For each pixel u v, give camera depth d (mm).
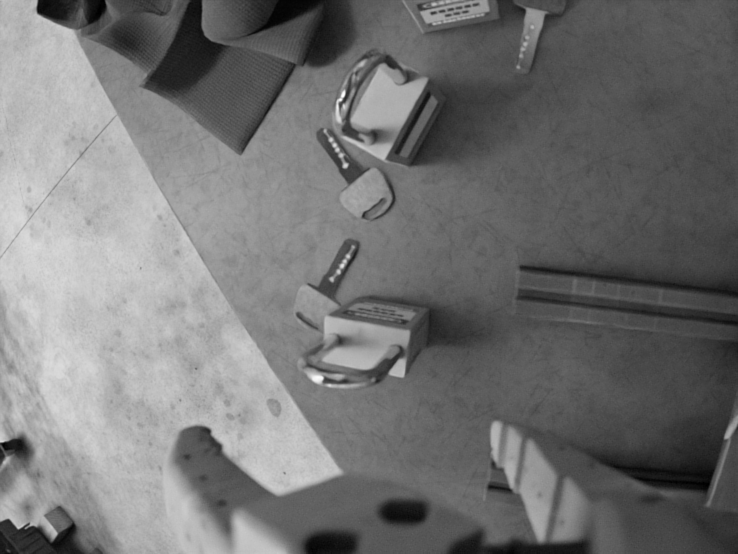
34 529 1596
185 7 240
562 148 226
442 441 263
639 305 211
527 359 245
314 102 256
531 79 225
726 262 211
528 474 107
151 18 261
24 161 1484
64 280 1493
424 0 196
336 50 249
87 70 1363
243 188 274
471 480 262
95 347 1492
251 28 227
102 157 1384
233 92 265
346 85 160
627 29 209
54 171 1448
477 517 264
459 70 234
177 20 240
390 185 252
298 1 242
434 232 249
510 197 236
